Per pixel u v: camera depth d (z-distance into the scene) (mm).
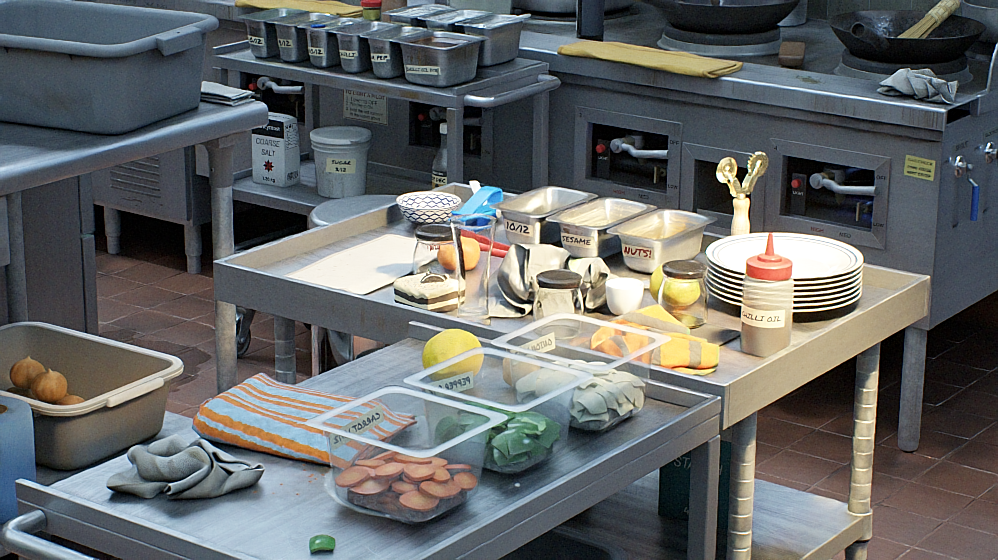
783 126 4875
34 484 2435
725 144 4978
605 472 2526
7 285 4601
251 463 2558
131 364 4373
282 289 3202
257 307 3242
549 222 3445
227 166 4146
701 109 4994
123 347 4384
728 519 2951
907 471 4814
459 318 3021
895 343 5651
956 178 4747
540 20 5633
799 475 4783
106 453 4186
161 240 6517
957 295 4873
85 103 3860
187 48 3934
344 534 2364
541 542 2851
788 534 3180
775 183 4916
